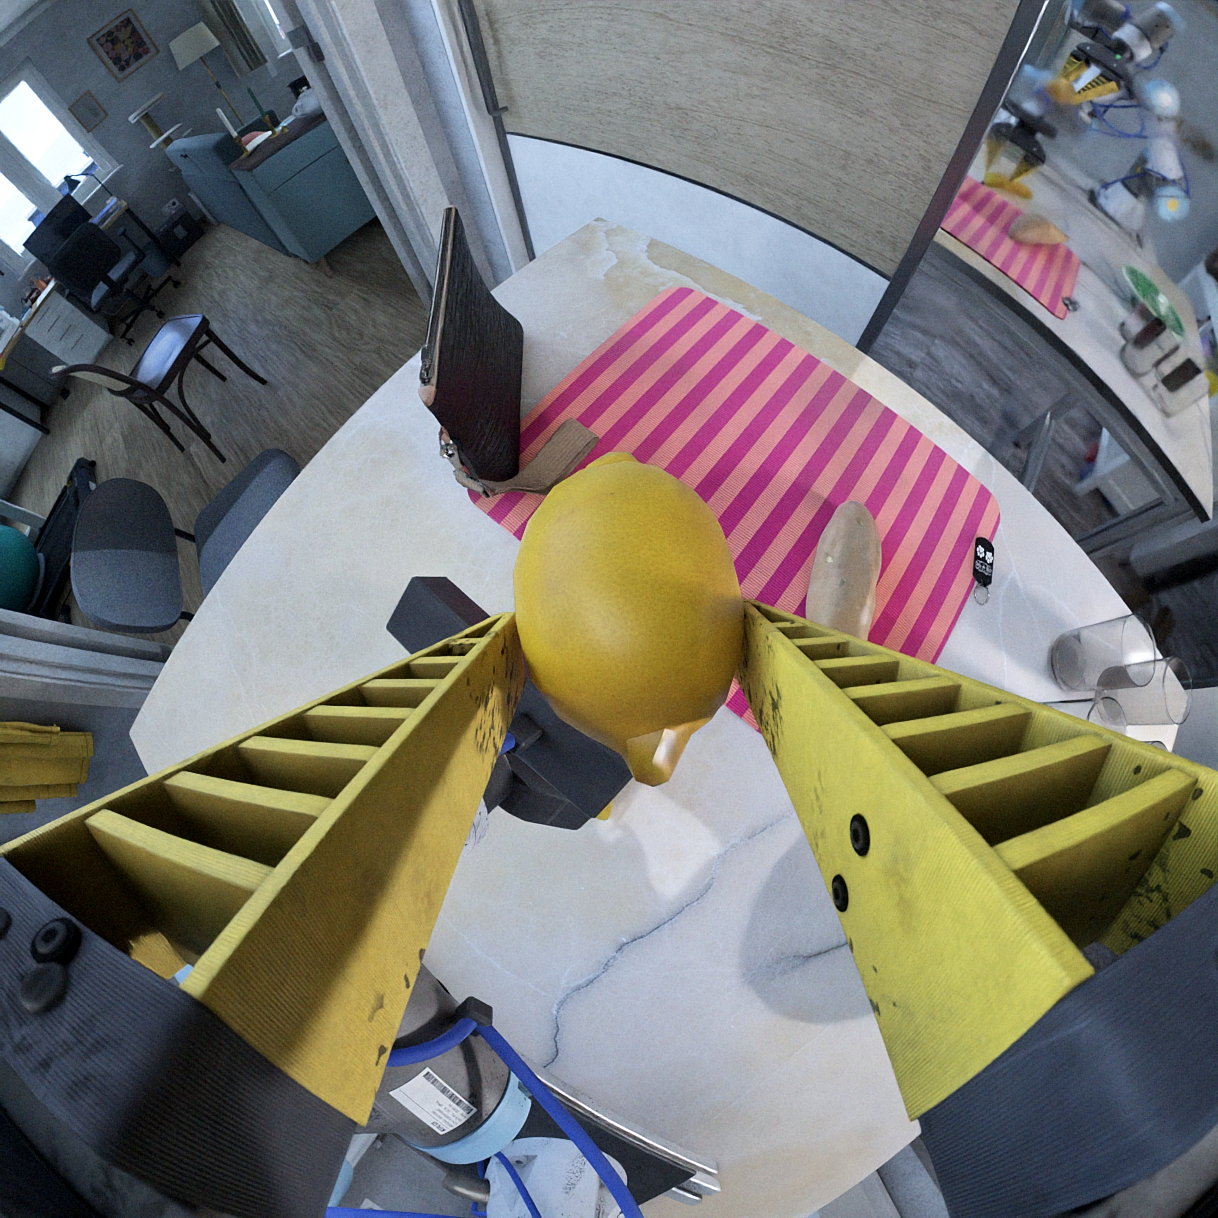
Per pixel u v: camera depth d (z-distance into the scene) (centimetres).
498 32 40.3
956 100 21.1
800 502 37.8
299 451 151.2
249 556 41.8
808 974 29.3
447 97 54.3
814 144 37.2
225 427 160.4
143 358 120.0
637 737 7.8
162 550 80.5
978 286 35.8
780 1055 27.4
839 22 20.6
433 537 40.2
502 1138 10.2
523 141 63.9
